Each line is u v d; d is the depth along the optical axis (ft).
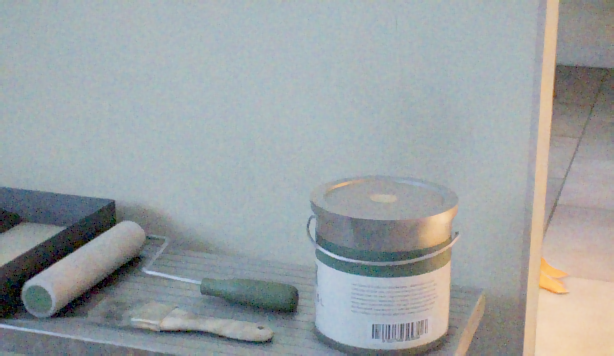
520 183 4.447
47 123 5.113
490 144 4.443
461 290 4.484
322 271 3.909
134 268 4.706
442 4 4.352
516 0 4.253
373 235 3.730
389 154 4.598
